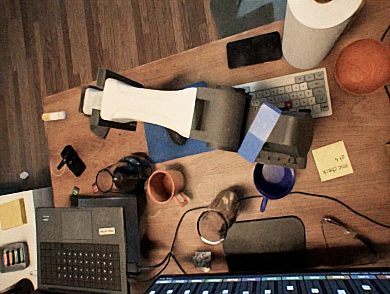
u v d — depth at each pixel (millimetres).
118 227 643
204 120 329
